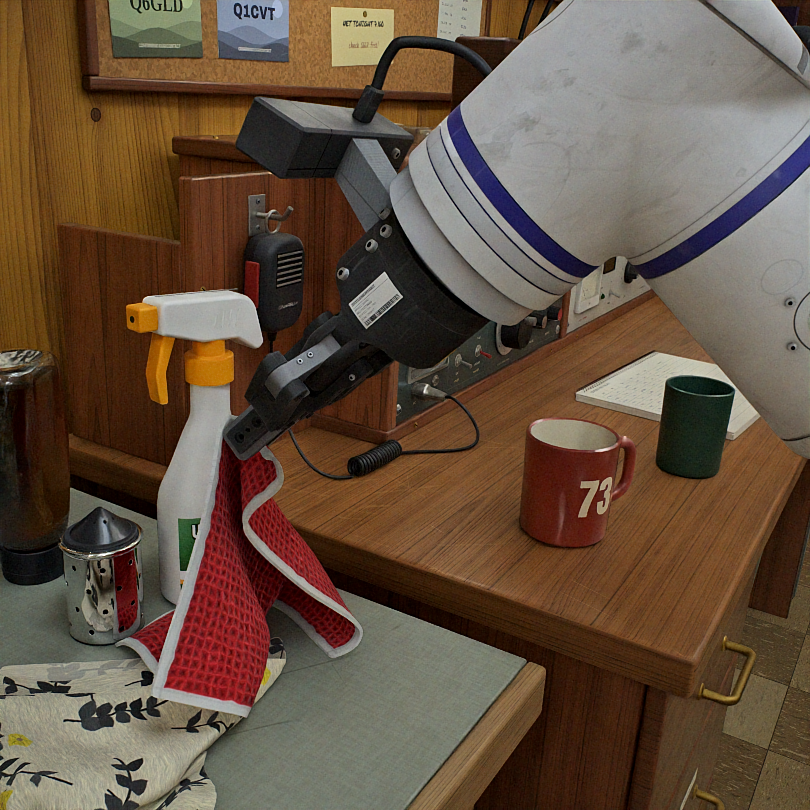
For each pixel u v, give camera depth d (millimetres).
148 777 457
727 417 922
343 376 469
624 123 355
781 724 1733
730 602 723
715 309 382
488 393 1171
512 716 555
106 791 435
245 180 841
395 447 934
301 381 439
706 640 659
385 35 1333
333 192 925
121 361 893
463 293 407
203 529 496
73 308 910
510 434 1034
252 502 515
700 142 351
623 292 1623
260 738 521
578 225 382
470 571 734
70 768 448
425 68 1449
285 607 645
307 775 495
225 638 504
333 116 446
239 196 839
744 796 1547
